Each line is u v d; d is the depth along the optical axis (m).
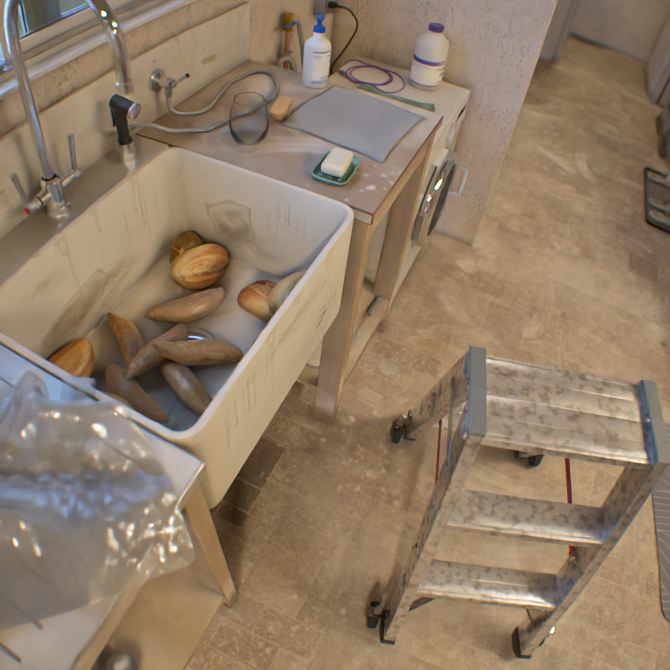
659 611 1.455
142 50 1.087
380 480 1.673
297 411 1.797
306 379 1.668
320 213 1.109
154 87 1.160
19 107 0.849
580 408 1.007
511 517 1.082
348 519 1.580
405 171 1.195
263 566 1.459
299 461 1.683
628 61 4.686
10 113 0.836
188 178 1.194
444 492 1.018
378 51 1.955
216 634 1.320
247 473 1.636
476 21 1.718
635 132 3.562
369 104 1.366
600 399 1.026
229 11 1.294
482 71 1.845
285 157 1.169
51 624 0.539
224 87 1.338
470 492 1.111
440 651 1.353
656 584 1.514
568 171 3.013
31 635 0.525
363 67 1.890
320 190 1.104
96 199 1.017
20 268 0.874
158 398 1.063
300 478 1.647
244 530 1.520
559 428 0.974
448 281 2.275
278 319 0.868
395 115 1.343
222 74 1.406
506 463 1.757
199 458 0.779
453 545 1.559
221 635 1.320
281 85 1.396
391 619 1.259
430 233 2.093
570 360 2.078
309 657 1.312
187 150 1.145
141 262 1.232
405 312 2.134
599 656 1.361
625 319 2.269
